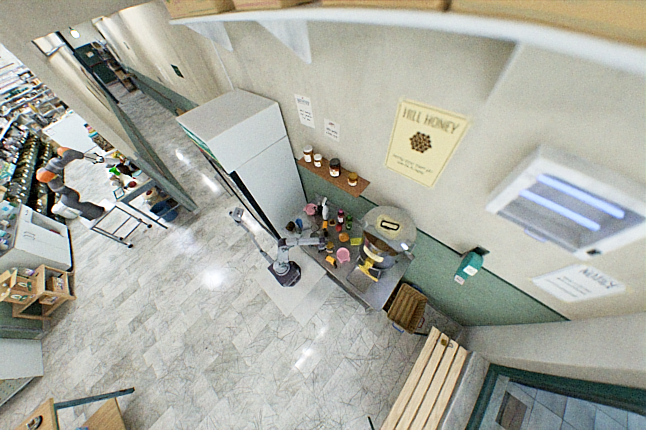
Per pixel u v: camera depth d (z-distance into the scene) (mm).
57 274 2430
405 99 720
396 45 613
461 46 501
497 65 475
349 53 744
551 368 818
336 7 431
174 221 2995
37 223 2684
